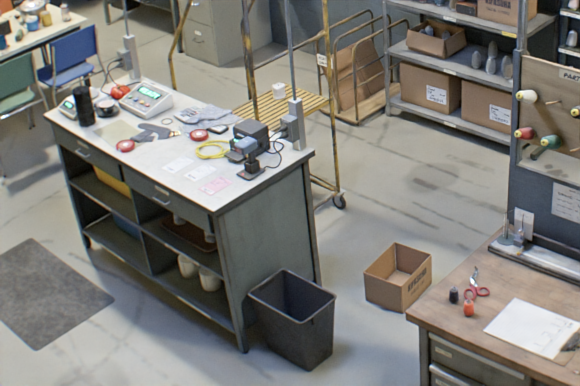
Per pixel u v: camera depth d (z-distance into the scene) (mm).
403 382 3878
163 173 3866
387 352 4069
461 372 3068
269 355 4032
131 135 4176
